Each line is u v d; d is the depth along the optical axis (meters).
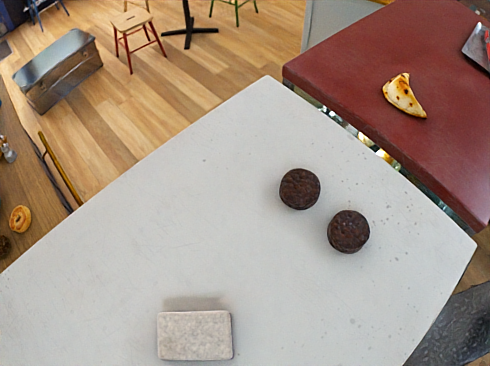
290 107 0.615
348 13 2.044
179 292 0.447
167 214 0.510
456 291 1.726
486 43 0.771
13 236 0.905
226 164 0.553
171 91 2.670
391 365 0.374
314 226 0.491
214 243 0.483
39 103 2.533
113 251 0.479
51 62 2.485
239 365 0.392
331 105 0.642
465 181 0.520
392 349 0.387
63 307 0.432
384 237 0.476
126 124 2.506
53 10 3.745
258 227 0.494
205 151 0.568
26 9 3.362
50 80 2.505
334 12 2.087
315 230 0.488
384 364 0.377
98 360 0.392
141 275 0.460
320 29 2.256
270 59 2.844
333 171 0.540
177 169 0.551
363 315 0.417
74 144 2.431
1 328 0.405
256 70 2.769
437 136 0.575
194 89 2.670
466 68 0.694
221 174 0.544
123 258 0.474
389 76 0.663
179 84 2.710
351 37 0.737
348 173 0.537
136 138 2.428
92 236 0.492
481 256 1.826
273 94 0.634
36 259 0.471
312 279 0.450
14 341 0.396
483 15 1.912
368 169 0.540
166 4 3.473
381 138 0.585
